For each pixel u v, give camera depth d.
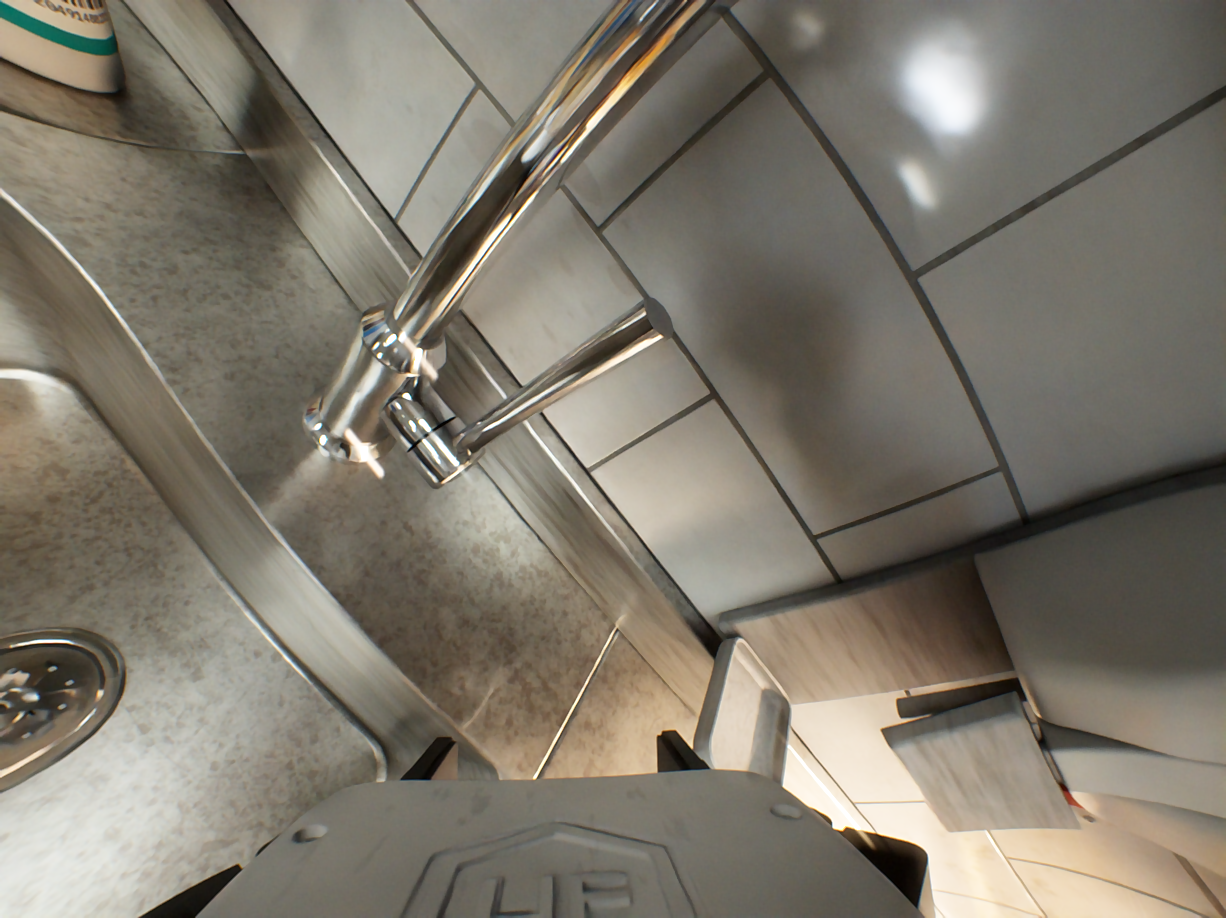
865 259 0.157
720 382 0.207
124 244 0.172
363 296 0.256
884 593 0.210
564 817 0.065
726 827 0.061
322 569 0.190
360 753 0.308
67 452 0.246
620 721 0.274
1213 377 0.122
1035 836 0.262
